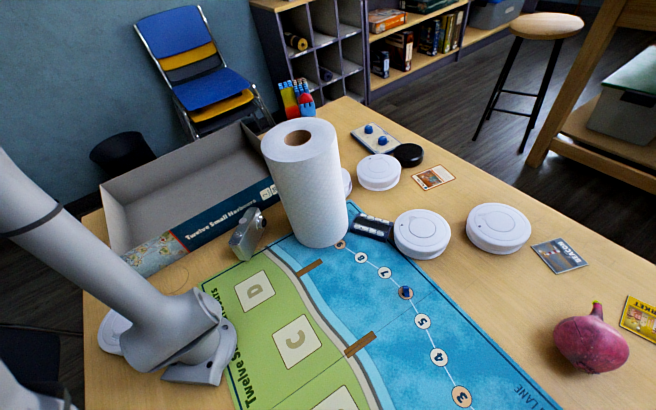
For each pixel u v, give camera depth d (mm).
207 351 433
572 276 475
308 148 426
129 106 1776
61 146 1705
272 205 688
